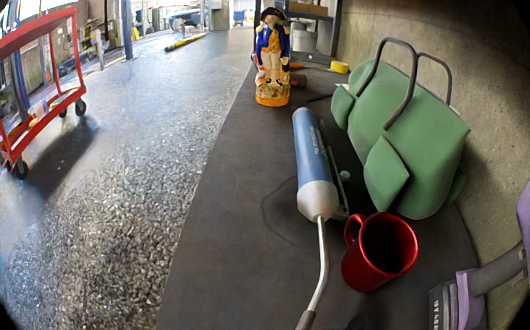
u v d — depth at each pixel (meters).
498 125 0.199
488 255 0.178
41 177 0.562
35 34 0.390
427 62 0.465
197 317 0.183
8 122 1.278
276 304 0.206
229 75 1.536
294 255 0.262
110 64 2.556
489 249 0.181
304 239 0.282
